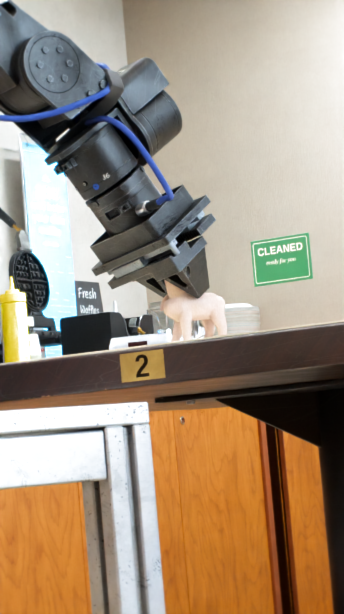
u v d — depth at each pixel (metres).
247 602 5.048
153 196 1.390
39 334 5.059
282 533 5.336
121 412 1.191
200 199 1.396
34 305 5.121
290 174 5.958
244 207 6.052
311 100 5.924
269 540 5.210
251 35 6.062
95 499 1.197
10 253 5.537
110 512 1.178
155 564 1.192
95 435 1.178
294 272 1.965
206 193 6.139
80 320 4.888
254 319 5.839
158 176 1.342
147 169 6.279
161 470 4.709
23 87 1.347
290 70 5.972
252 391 1.480
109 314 4.842
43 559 4.169
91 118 1.387
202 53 6.169
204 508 4.892
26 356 4.379
